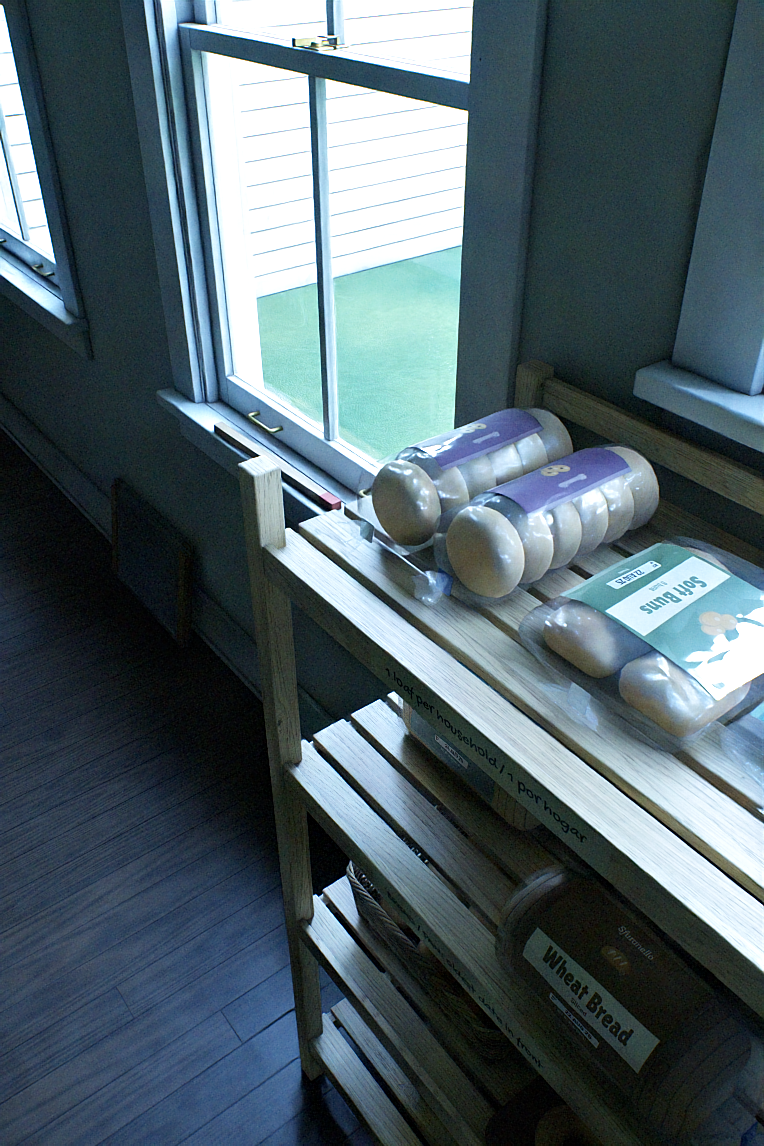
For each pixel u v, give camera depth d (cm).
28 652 267.4
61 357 291.1
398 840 114.7
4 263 297.8
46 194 245.2
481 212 121.8
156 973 188.5
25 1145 163.1
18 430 360.4
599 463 98.6
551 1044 94.5
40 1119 166.5
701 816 74.7
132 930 196.3
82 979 187.6
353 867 139.5
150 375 238.0
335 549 104.8
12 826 218.2
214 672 259.9
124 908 200.5
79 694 253.4
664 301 106.6
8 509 328.4
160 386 235.3
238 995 184.6
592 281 113.8
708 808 75.3
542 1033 95.4
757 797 76.1
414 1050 128.4
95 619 279.1
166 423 241.0
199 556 256.7
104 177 217.1
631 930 91.5
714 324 100.2
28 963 190.5
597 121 105.1
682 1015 84.5
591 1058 89.2
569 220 113.3
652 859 71.4
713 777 78.5
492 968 101.2
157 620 277.3
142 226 210.2
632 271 108.6
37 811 221.6
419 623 95.2
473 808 118.6
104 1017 181.3
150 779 229.2
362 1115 153.0
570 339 120.1
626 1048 84.2
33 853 212.1
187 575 256.5
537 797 77.0
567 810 74.2
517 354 128.1
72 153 227.0
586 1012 87.4
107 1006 183.1
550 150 111.8
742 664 81.4
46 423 331.9
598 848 72.6
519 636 93.3
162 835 215.7
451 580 92.4
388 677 90.4
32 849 212.9
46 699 251.9
